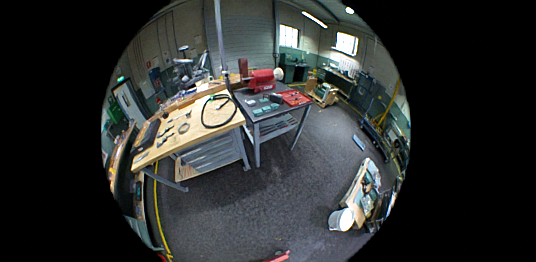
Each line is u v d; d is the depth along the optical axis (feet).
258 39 6.862
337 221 1.527
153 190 2.738
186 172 3.289
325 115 6.534
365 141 4.404
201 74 4.539
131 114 4.017
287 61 8.897
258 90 2.937
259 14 4.567
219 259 1.183
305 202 2.913
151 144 1.448
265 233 2.231
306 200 2.963
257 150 3.007
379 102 4.364
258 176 3.886
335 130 5.404
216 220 2.545
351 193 2.227
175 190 3.147
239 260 1.281
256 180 3.769
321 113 6.703
